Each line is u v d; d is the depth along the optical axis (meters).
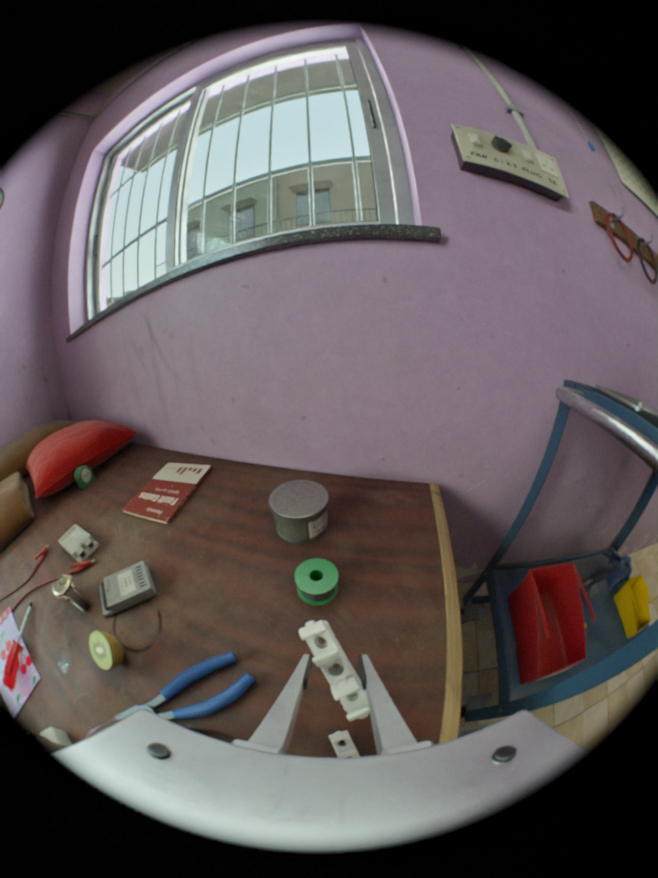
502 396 0.372
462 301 0.326
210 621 0.227
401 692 0.142
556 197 0.123
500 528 0.492
